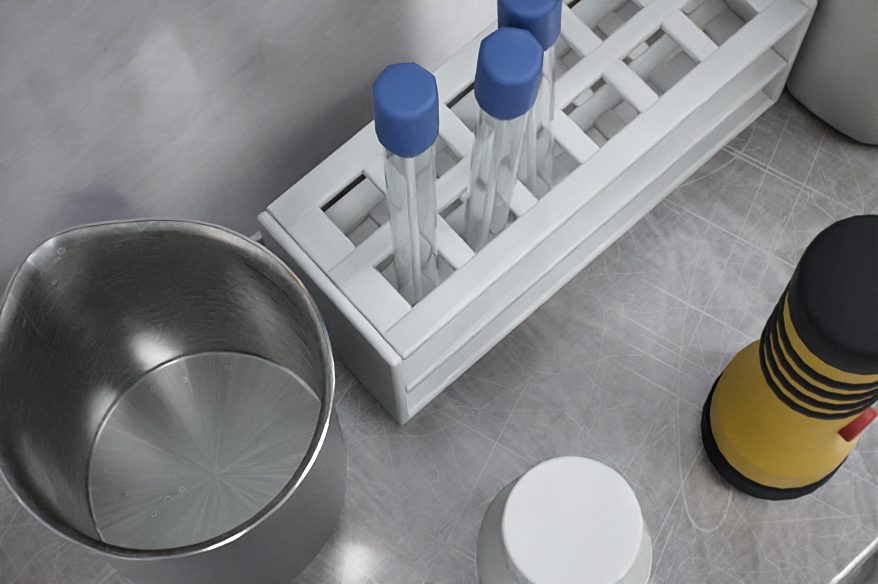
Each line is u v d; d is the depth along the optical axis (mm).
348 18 605
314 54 607
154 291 501
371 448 550
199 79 558
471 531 541
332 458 487
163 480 546
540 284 562
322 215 500
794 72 571
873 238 416
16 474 440
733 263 568
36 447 483
